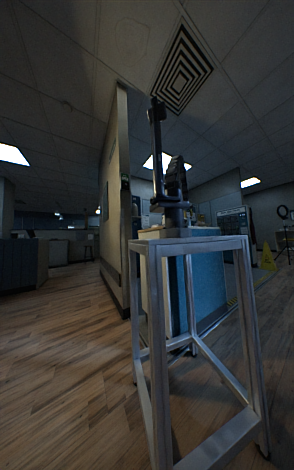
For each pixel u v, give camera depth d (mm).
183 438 428
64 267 3374
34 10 865
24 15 883
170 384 587
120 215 1150
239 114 1685
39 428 466
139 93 1389
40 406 529
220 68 1207
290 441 412
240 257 436
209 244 379
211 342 807
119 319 1080
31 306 1370
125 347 798
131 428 456
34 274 1839
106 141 1847
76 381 617
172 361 693
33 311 1268
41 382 620
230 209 2889
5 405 537
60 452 411
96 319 1094
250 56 1138
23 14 879
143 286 1062
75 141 2017
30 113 1550
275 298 1308
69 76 1220
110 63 1142
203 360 693
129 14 897
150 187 3481
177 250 337
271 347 753
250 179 3702
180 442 420
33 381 626
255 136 2081
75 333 939
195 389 563
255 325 414
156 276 314
